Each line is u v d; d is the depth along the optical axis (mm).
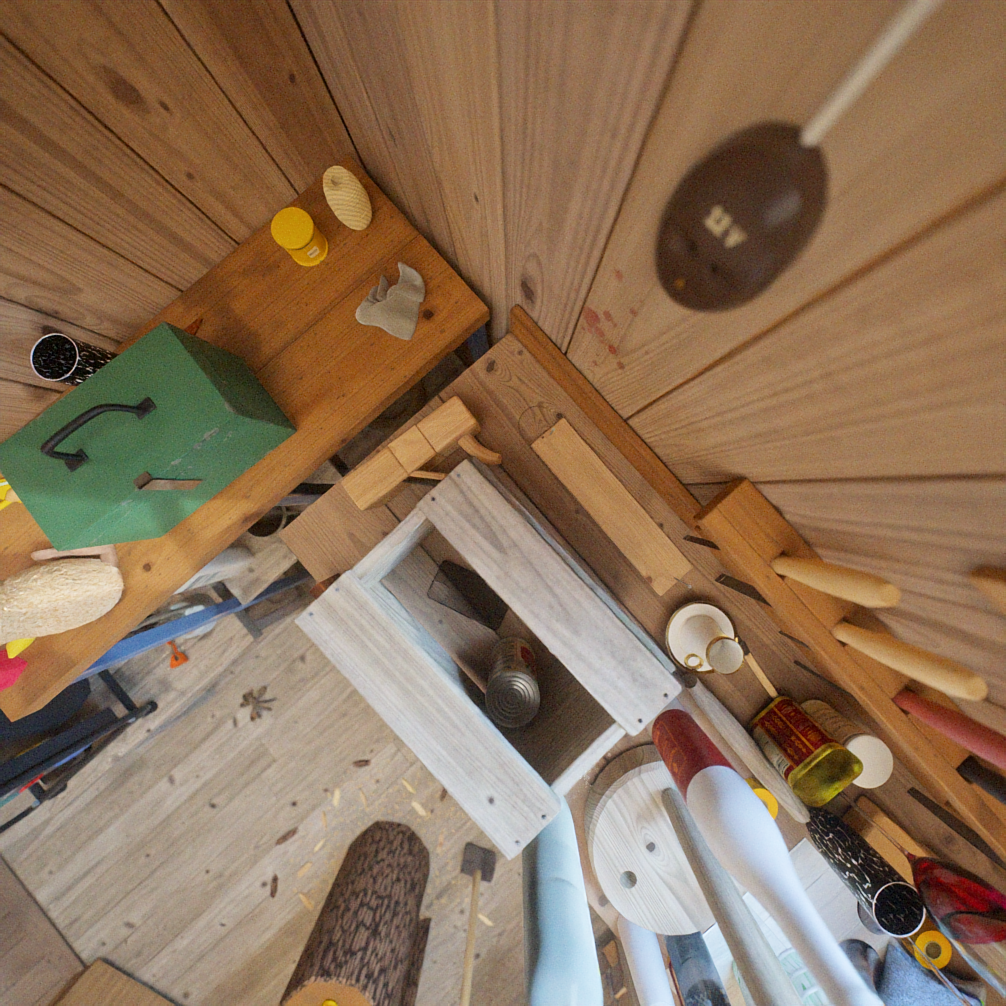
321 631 290
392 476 415
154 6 303
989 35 83
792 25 106
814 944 214
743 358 213
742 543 292
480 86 227
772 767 427
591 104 174
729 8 114
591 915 1279
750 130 128
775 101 121
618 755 458
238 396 404
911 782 455
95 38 295
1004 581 168
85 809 1305
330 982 878
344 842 1295
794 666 462
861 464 199
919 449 167
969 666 246
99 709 883
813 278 150
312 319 488
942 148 100
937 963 429
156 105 346
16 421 475
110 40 301
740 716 460
